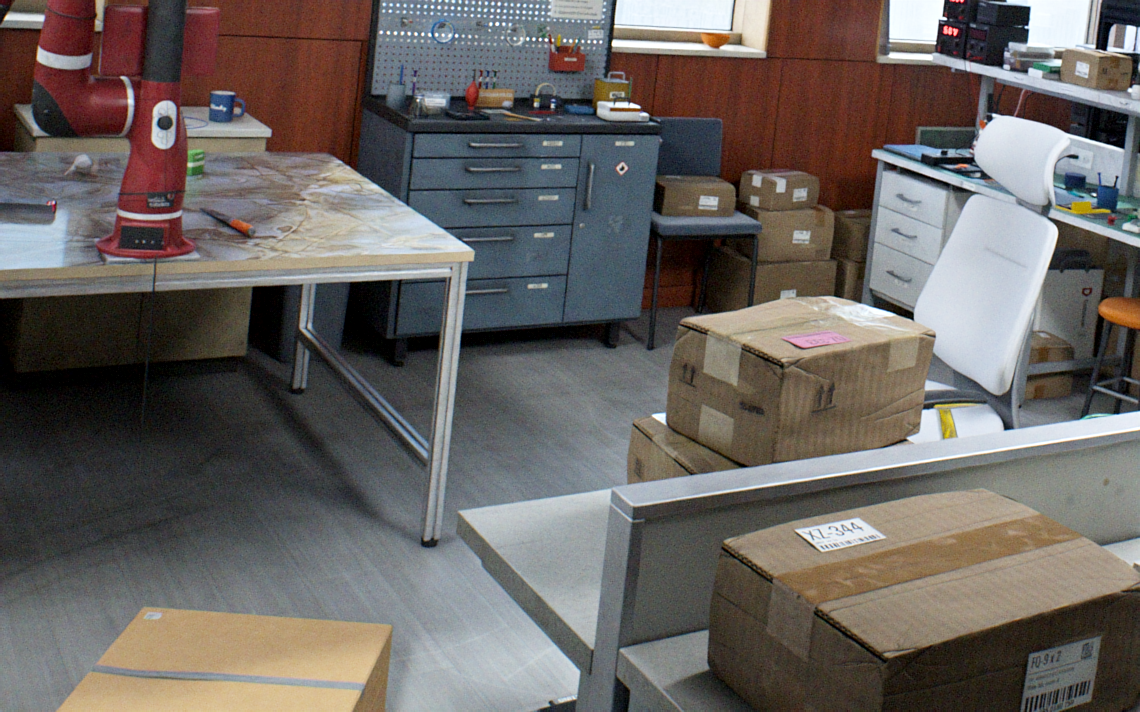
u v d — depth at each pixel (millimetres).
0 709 3039
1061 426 1455
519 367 5459
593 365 5576
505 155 5392
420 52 5650
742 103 6550
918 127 7097
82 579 3592
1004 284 3850
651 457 1428
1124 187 5964
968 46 6421
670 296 6443
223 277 3596
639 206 5727
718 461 1381
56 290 3386
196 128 4870
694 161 6276
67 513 3920
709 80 6442
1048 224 3697
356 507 4153
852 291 6565
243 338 5025
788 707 1062
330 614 3563
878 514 1213
